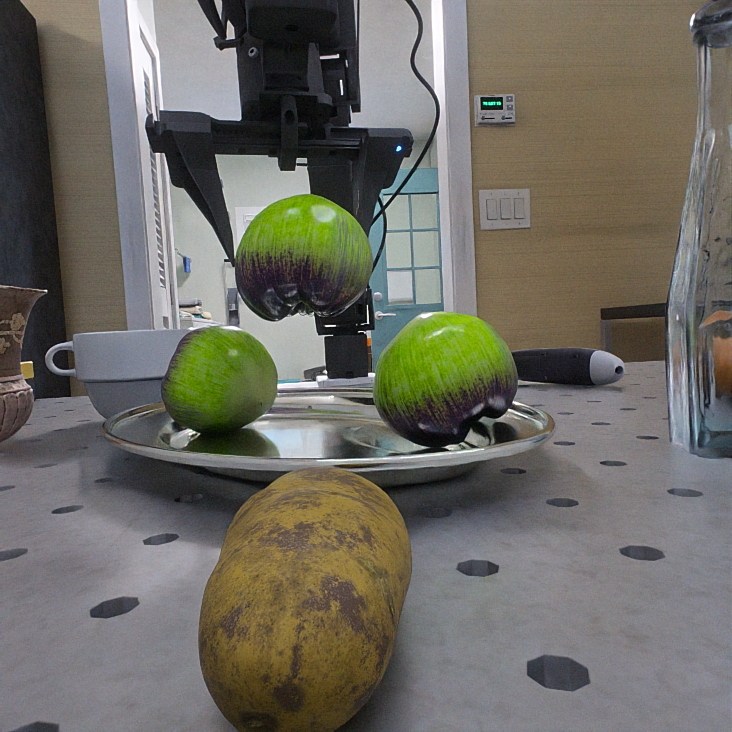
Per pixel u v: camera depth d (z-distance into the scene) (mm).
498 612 145
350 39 646
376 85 4502
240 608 98
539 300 1916
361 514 124
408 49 3963
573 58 1892
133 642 140
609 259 1939
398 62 4142
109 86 1708
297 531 113
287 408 503
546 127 1892
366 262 331
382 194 4240
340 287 320
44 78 1700
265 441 380
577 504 231
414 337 324
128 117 1718
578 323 1937
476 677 119
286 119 365
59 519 243
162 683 123
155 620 150
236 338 421
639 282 1956
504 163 1880
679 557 173
